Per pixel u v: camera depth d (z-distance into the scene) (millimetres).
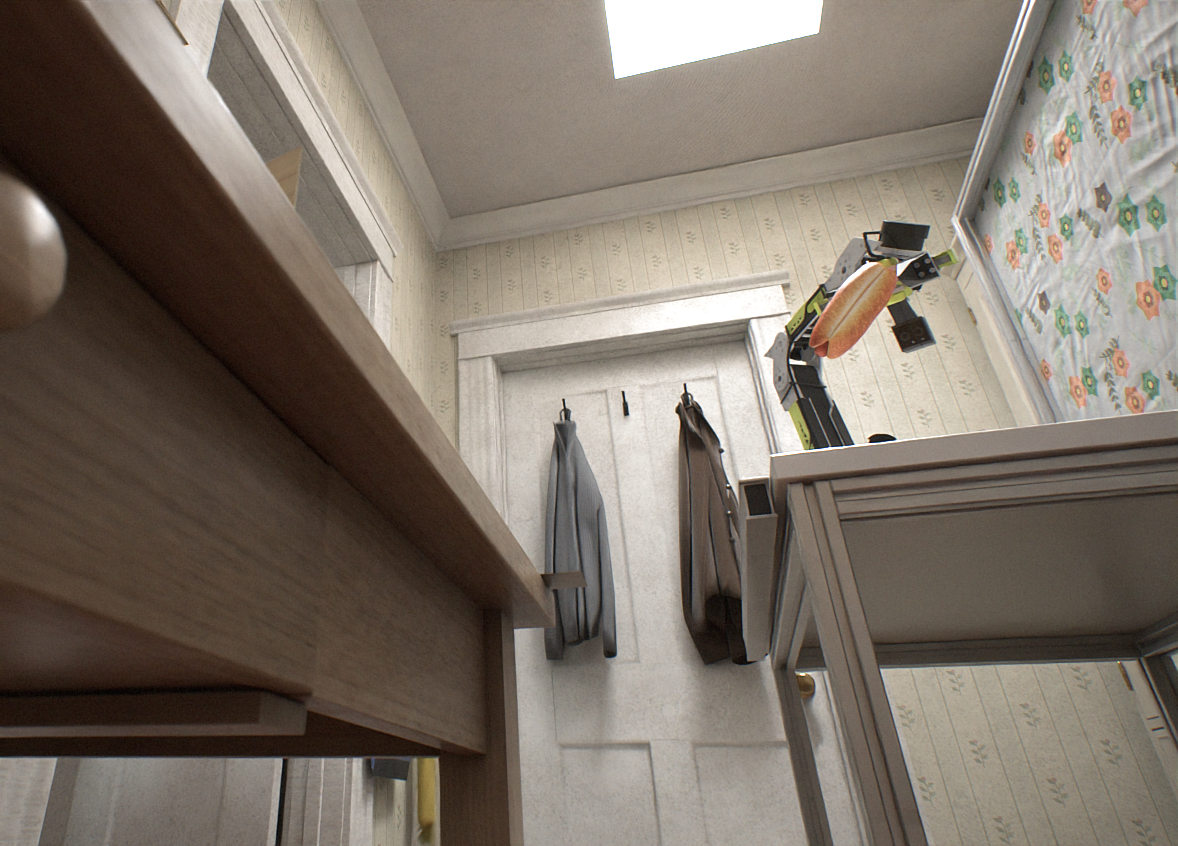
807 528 741
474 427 2762
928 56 2489
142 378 235
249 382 301
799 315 1397
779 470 766
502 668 582
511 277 3053
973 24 2388
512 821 540
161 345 247
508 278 3055
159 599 227
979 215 1731
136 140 195
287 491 315
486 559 494
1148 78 1106
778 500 810
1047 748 1883
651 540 2487
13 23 166
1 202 146
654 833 2112
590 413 2777
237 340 275
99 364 217
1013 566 996
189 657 248
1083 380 1416
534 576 593
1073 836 1794
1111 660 1319
